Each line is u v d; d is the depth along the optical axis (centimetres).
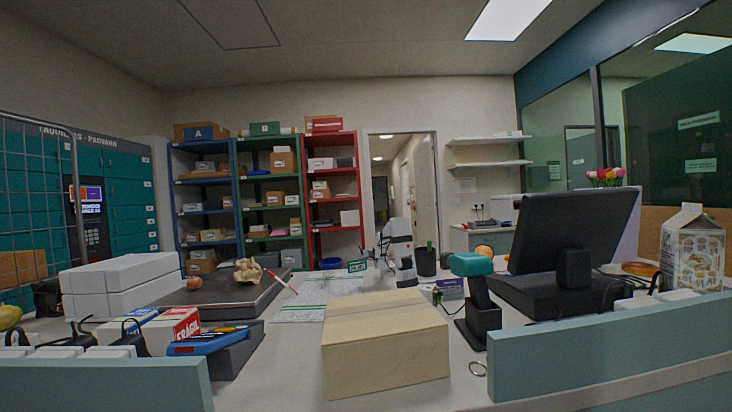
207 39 174.1
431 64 236.8
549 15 168.8
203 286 65.0
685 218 37.9
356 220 219.0
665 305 30.0
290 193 256.6
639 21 132.1
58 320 55.1
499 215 244.7
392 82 258.0
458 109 262.8
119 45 166.2
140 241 175.6
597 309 45.2
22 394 24.9
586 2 154.4
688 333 29.2
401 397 30.3
